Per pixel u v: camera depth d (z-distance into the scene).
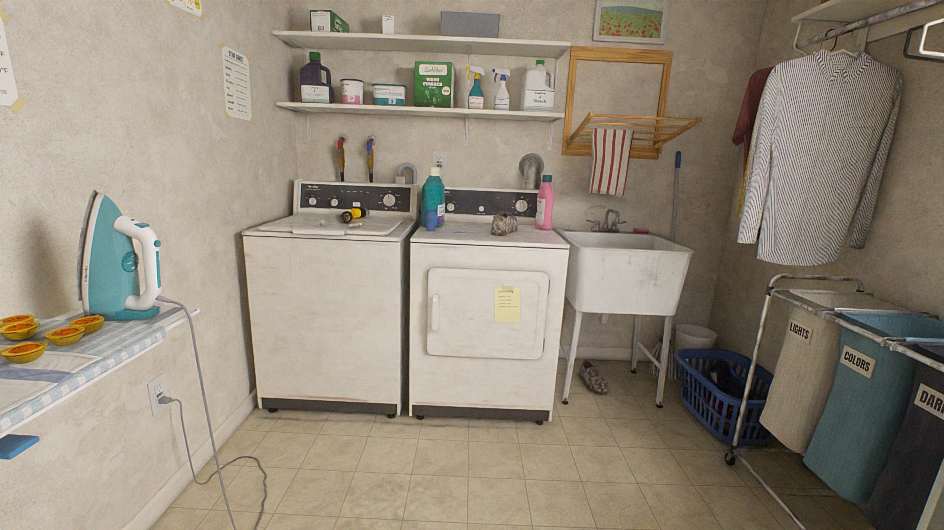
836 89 1.497
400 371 2.013
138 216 1.329
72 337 0.762
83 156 1.125
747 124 1.645
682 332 2.700
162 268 1.447
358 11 2.335
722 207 2.571
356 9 2.333
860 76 1.482
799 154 1.557
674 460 1.860
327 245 1.843
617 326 2.768
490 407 2.026
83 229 0.894
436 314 1.841
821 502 1.640
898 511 1.129
